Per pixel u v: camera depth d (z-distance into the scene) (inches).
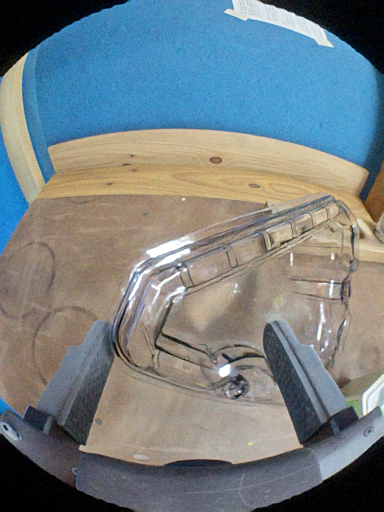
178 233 14.18
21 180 17.42
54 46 5.96
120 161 19.32
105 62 10.72
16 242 13.81
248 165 18.69
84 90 12.98
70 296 11.30
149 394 8.41
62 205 16.25
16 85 7.09
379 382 4.61
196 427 7.41
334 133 14.35
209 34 8.69
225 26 7.61
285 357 3.18
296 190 17.60
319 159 16.48
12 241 13.89
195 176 18.16
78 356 2.89
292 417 2.32
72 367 2.61
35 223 15.07
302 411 2.14
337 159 15.85
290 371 2.89
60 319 10.37
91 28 5.84
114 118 16.09
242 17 6.05
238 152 17.71
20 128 12.15
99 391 2.91
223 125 16.44
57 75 10.39
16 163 15.33
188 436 7.09
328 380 2.29
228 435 7.07
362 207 17.17
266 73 11.39
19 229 14.73
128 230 14.34
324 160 16.40
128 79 12.73
